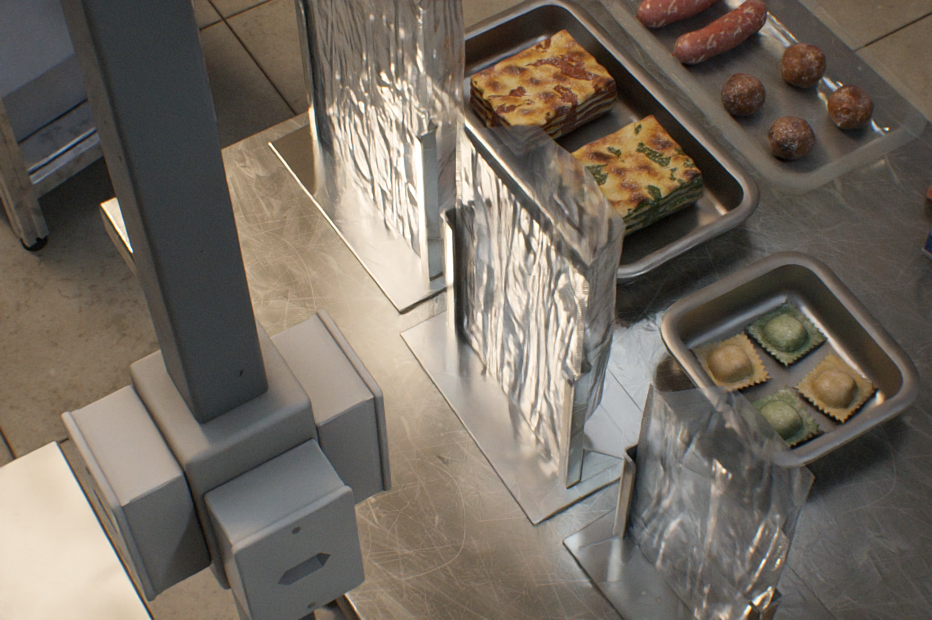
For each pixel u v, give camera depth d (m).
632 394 1.268
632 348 1.295
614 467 1.223
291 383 0.882
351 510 0.893
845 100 1.415
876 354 1.254
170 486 0.865
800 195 1.392
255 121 2.620
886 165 1.412
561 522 1.199
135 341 2.354
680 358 1.240
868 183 1.400
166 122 0.683
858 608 1.154
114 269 2.436
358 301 1.326
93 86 0.676
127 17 0.629
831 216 1.377
